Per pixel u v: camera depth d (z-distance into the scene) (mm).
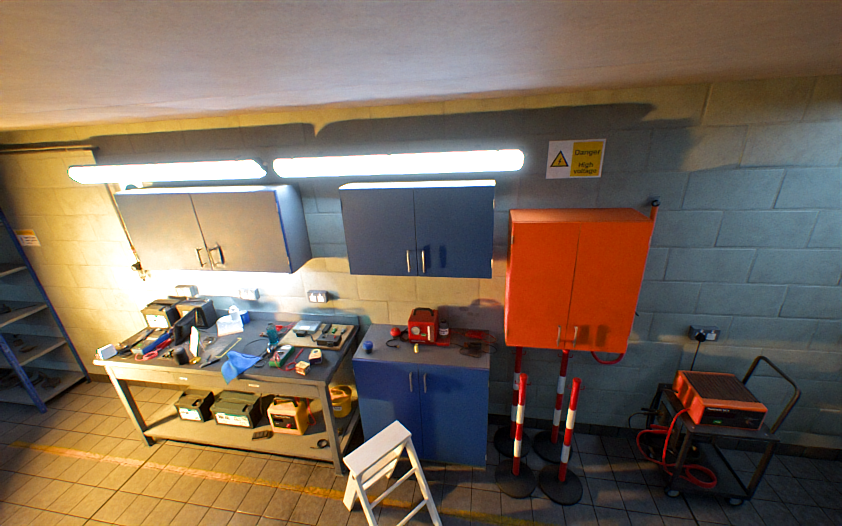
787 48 702
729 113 1773
